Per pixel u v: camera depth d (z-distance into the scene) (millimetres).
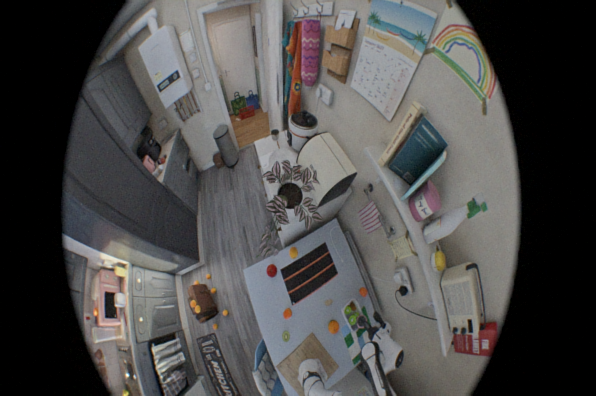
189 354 756
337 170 606
